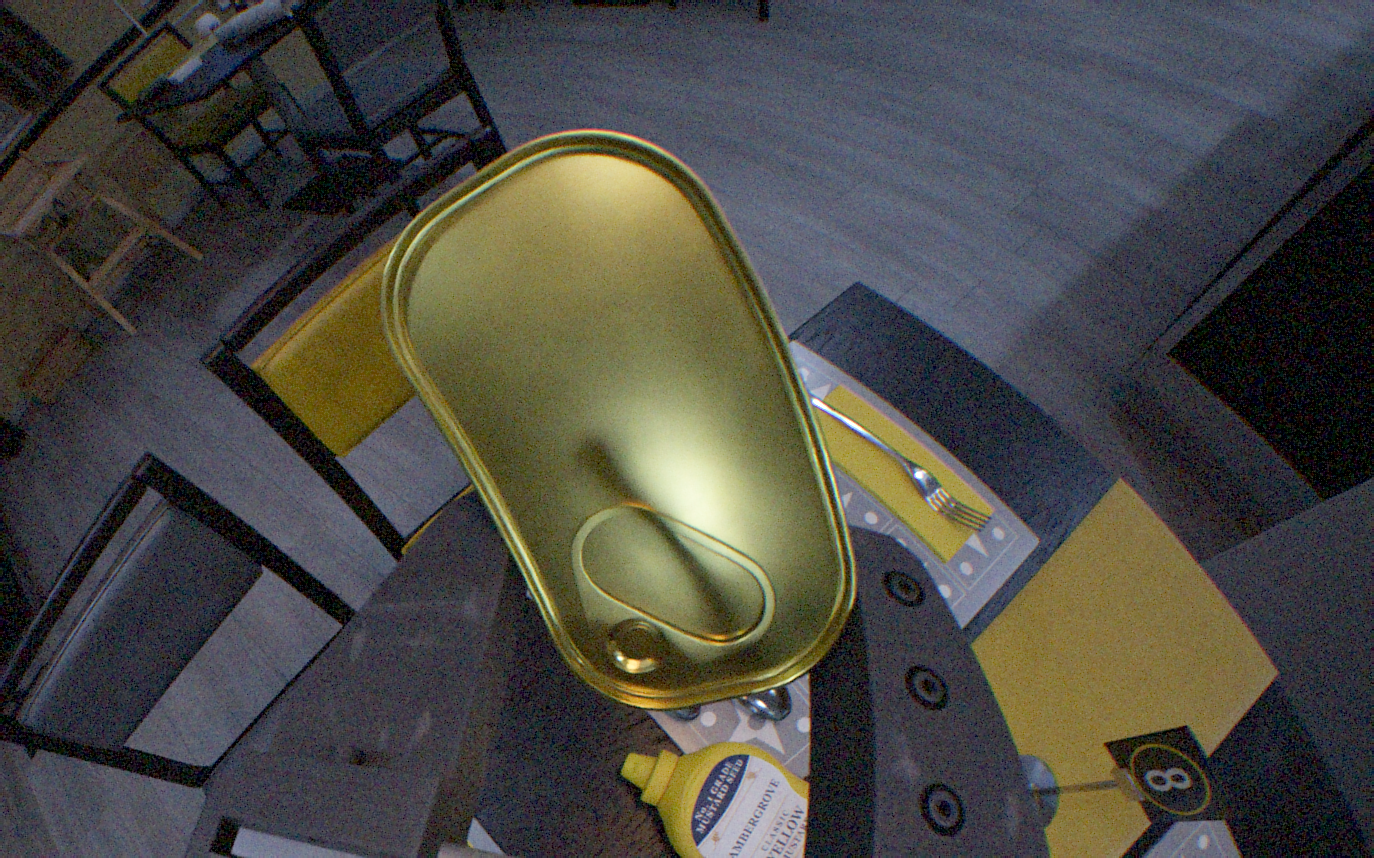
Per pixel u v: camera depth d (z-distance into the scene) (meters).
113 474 1.807
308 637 1.358
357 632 0.094
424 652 0.087
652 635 0.084
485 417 0.072
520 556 0.087
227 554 0.615
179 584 0.618
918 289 0.378
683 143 0.547
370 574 1.253
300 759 0.084
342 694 0.092
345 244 0.349
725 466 0.057
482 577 0.086
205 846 0.094
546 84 0.669
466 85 0.557
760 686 0.077
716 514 0.064
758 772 0.273
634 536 0.074
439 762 0.080
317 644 1.344
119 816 1.772
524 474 0.076
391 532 0.731
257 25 0.461
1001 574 0.174
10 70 0.631
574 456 0.069
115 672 0.689
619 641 0.089
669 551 0.072
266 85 0.723
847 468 0.230
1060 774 0.165
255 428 1.429
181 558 0.589
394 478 1.199
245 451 1.452
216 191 1.403
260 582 1.435
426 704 0.084
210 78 0.587
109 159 1.222
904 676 0.050
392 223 1.101
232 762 0.925
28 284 1.659
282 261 1.342
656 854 0.351
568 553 0.082
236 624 1.484
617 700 0.095
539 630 0.389
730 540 0.065
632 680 0.091
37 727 0.706
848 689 0.060
